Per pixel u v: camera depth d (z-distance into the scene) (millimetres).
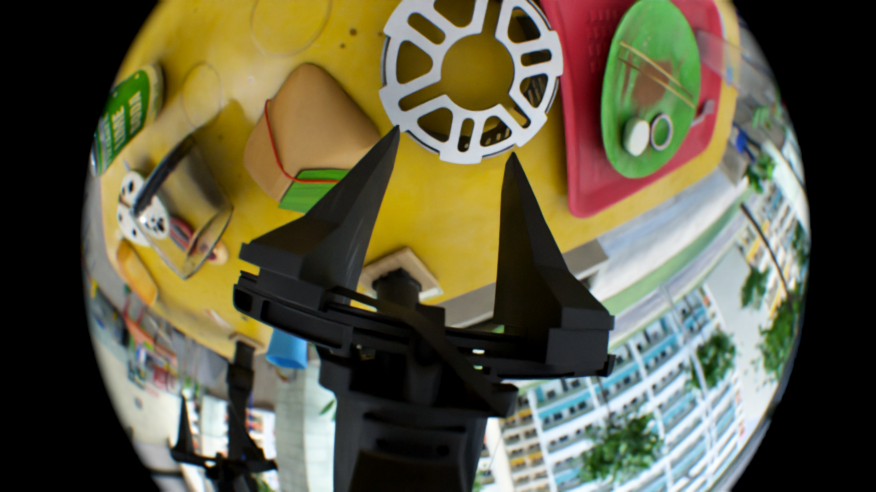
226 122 119
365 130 158
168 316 295
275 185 122
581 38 124
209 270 231
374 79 142
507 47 106
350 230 80
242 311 65
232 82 99
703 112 150
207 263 220
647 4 67
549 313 64
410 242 278
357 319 74
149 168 87
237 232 204
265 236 54
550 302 64
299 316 73
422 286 331
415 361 52
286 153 117
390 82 113
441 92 160
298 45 104
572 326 57
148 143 70
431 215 253
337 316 73
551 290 64
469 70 149
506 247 103
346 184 78
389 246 276
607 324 58
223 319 337
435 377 50
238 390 309
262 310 68
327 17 97
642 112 170
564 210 287
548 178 242
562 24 115
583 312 58
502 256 108
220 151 134
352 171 81
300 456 867
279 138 116
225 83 96
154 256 164
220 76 89
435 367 52
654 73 132
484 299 1160
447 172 217
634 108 167
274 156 119
